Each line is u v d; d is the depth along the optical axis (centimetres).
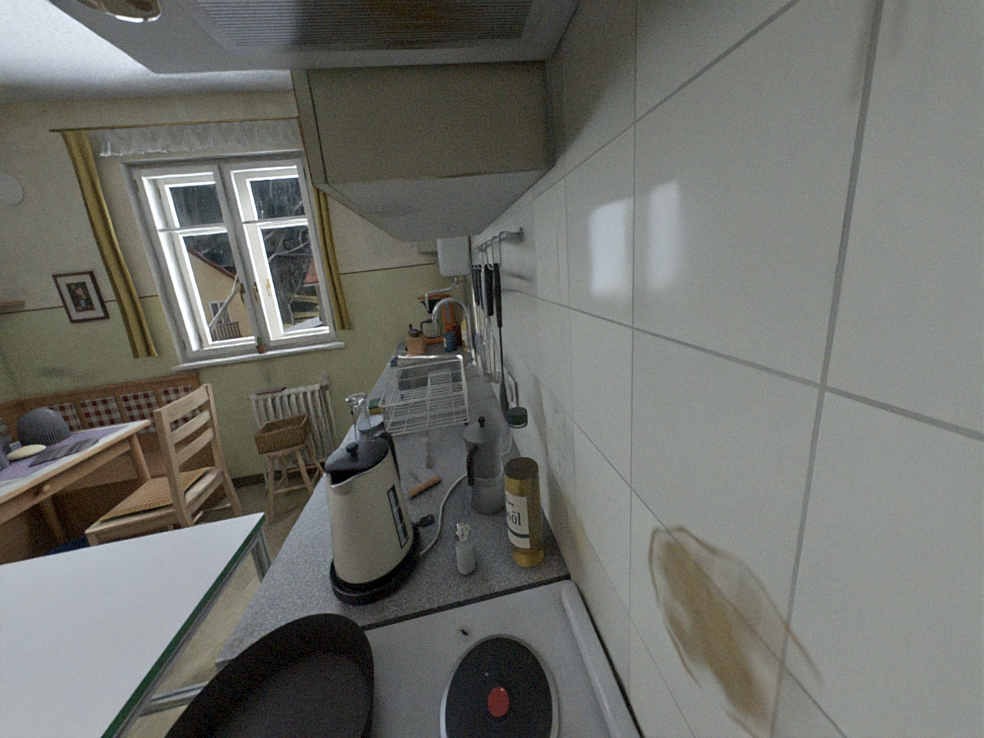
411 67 38.3
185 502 170.4
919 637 12.2
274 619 55.7
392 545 58.4
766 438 17.4
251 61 33.6
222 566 86.6
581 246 37.5
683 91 20.3
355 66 36.4
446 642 49.1
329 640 48.4
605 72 28.6
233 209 229.4
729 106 17.3
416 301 257.4
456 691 42.6
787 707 18.0
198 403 182.6
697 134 19.6
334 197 46.4
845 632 14.7
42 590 85.7
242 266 237.9
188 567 87.5
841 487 14.2
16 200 205.4
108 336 229.1
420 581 59.4
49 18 143.6
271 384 253.0
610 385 34.3
